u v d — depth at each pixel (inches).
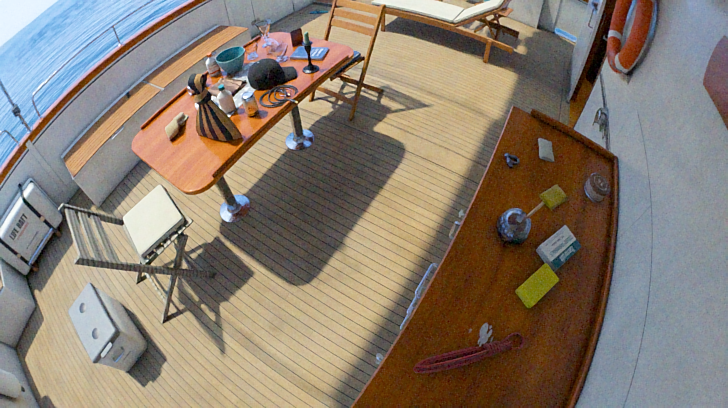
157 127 60.09
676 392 9.42
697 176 16.09
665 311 15.92
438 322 31.05
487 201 38.82
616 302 26.35
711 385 6.11
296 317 66.74
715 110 12.87
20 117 54.80
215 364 60.45
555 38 141.60
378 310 67.07
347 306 67.85
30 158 65.40
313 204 82.51
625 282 26.18
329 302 68.47
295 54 70.10
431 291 32.97
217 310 67.56
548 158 42.07
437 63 117.49
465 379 27.45
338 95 98.38
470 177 85.39
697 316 11.09
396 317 66.01
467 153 90.31
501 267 33.88
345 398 56.74
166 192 62.10
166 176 51.89
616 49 45.49
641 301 21.04
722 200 11.38
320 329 65.18
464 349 28.20
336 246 75.86
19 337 55.47
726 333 6.89
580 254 33.78
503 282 32.87
